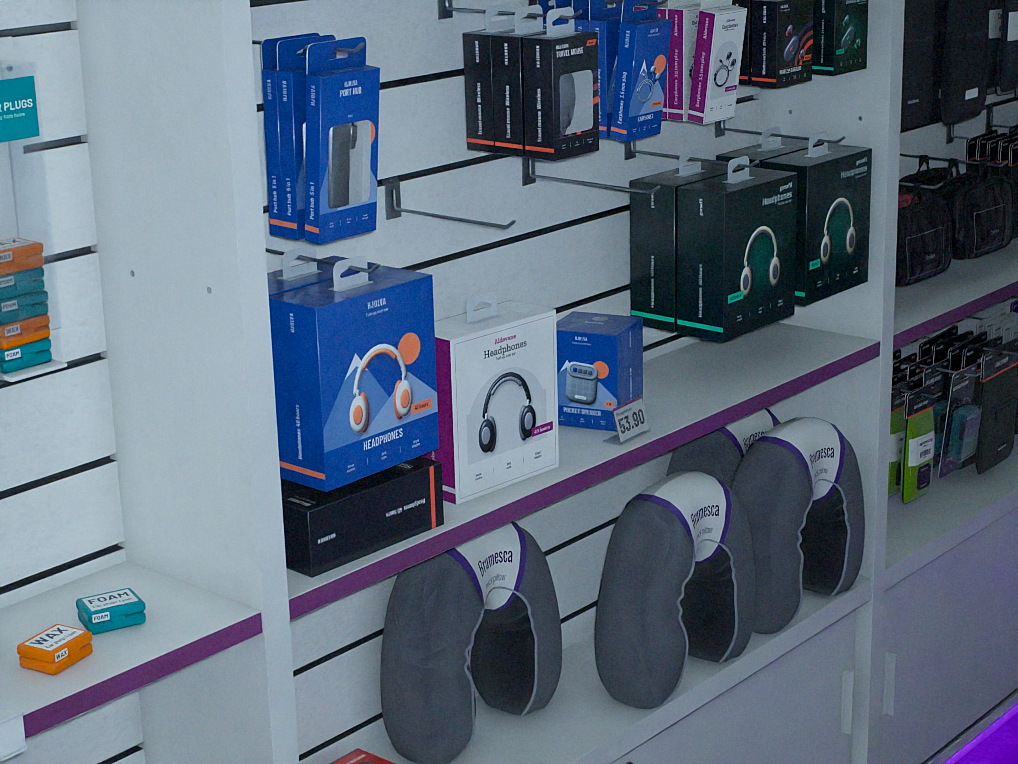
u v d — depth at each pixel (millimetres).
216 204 1790
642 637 2439
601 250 2590
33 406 1905
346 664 2335
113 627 1854
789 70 2512
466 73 2214
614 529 2480
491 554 2358
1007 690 3392
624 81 2282
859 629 2939
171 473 1941
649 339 2714
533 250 2477
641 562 2432
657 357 2732
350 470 1978
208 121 1769
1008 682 3389
